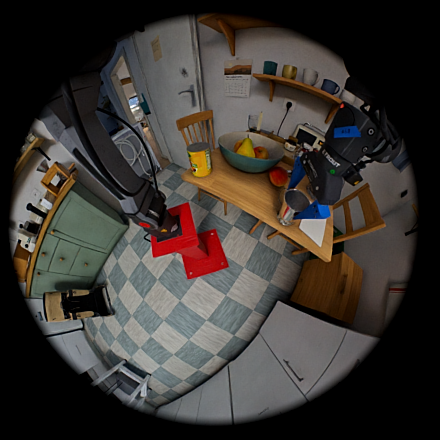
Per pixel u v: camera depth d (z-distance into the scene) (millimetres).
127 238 1037
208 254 926
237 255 919
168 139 1141
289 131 481
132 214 150
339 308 221
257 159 235
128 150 936
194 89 412
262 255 900
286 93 275
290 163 370
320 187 97
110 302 627
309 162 109
